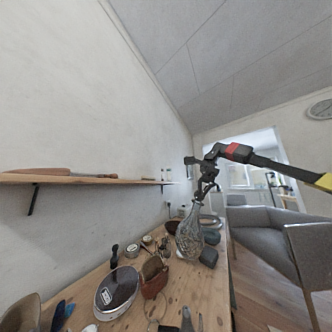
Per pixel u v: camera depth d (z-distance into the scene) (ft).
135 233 1.863
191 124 6.153
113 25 2.181
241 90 3.992
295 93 4.188
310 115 4.066
